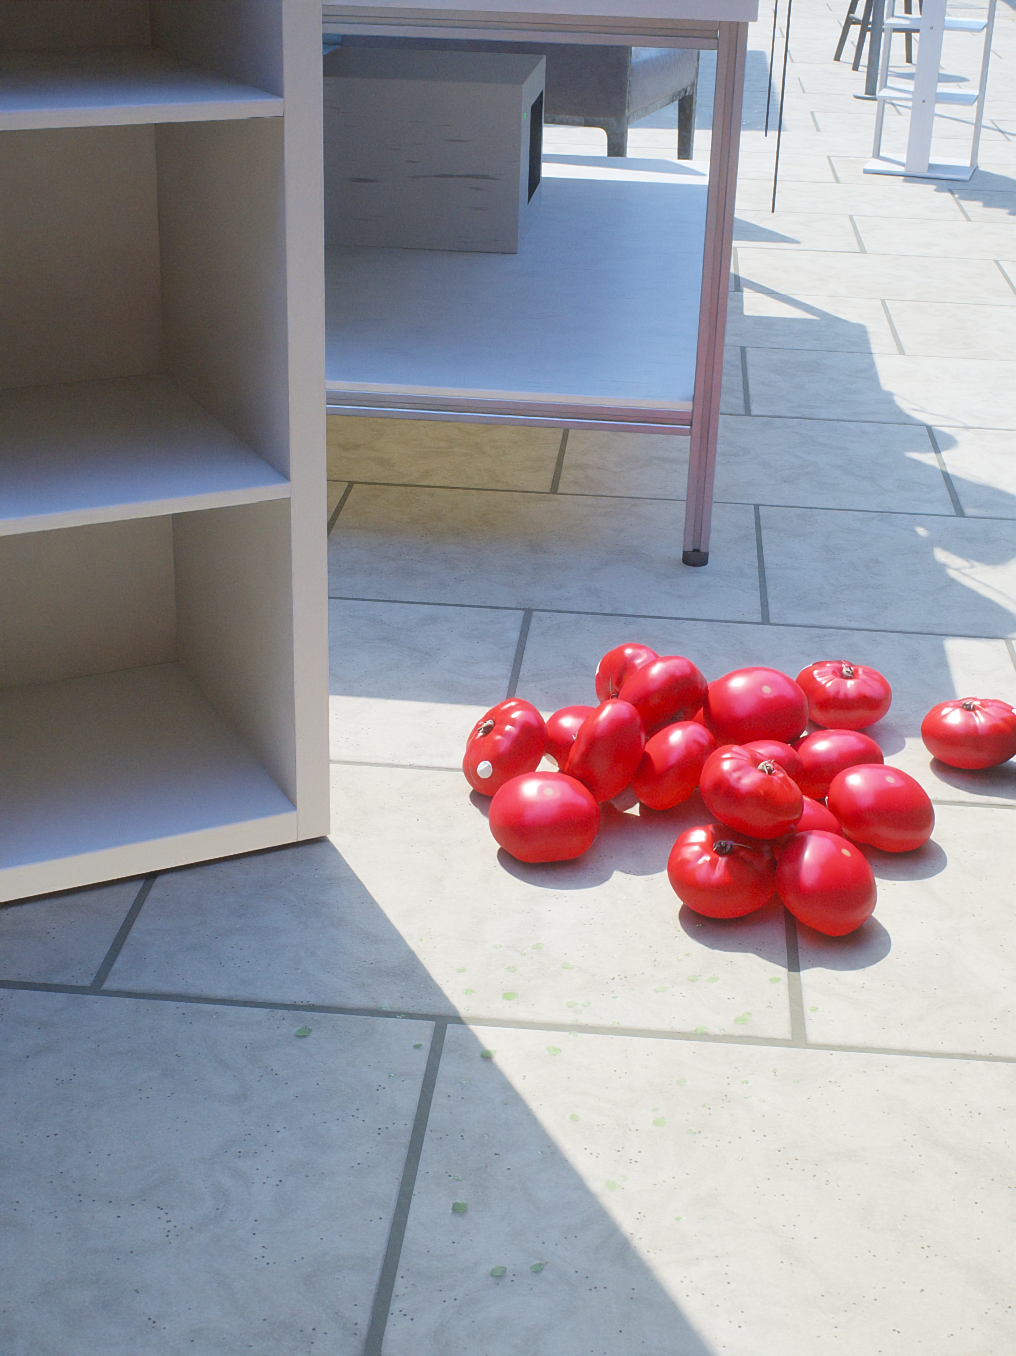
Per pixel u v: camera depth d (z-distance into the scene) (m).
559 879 1.859
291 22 1.579
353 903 1.809
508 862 1.886
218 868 1.860
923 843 1.916
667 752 1.937
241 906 1.799
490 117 3.225
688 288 3.119
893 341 3.766
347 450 3.048
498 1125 1.514
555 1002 1.671
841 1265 1.377
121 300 2.004
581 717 2.013
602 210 3.690
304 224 1.652
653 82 4.477
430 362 2.671
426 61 3.443
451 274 3.163
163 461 1.787
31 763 1.958
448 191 3.284
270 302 1.714
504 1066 1.586
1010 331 3.868
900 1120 1.531
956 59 8.104
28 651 2.112
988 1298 1.350
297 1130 1.500
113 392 1.985
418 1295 1.339
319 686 1.839
